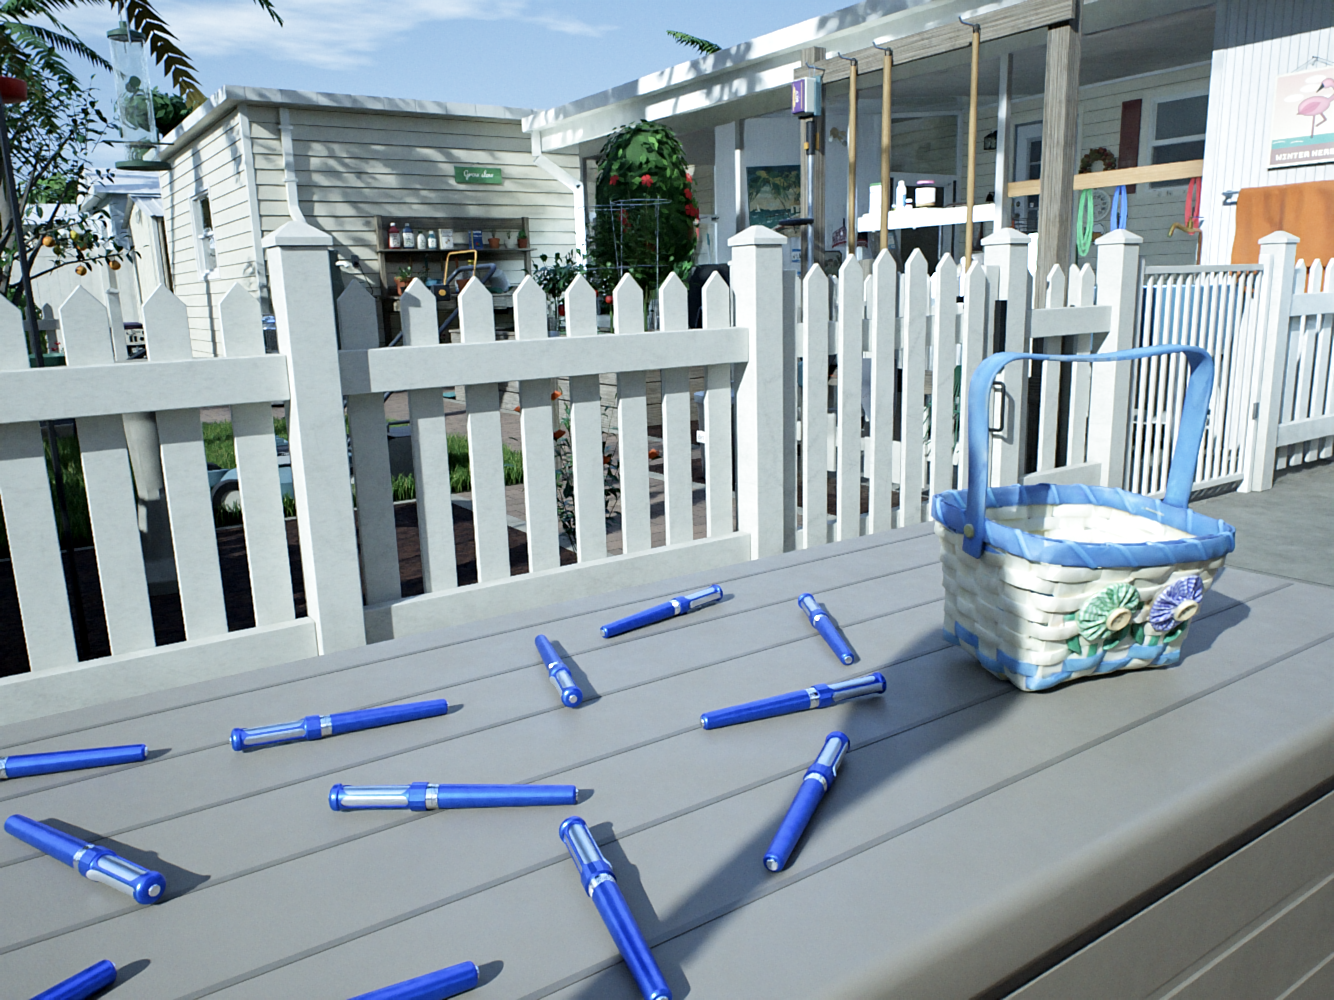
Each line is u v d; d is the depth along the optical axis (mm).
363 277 9600
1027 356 661
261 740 646
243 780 610
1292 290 4028
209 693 747
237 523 3982
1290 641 785
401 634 2084
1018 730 645
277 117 8948
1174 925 615
